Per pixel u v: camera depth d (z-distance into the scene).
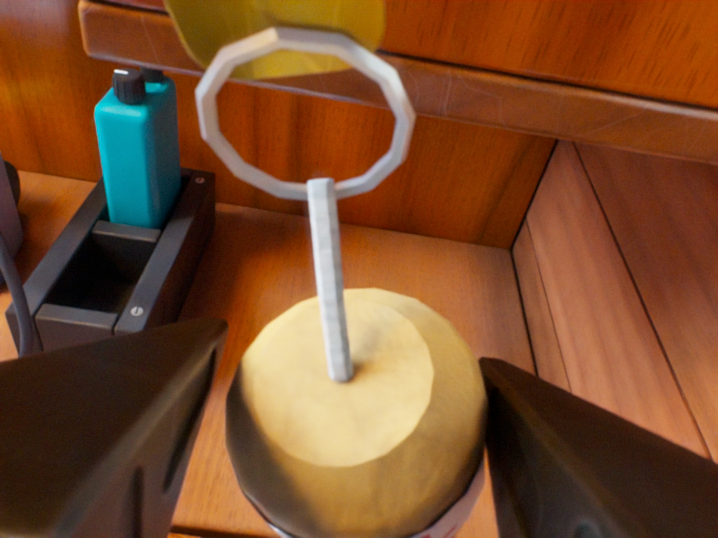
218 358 0.091
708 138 0.155
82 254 0.381
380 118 0.459
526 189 0.491
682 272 0.277
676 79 0.146
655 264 0.301
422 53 0.146
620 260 0.336
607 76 0.146
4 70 0.454
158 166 0.380
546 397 0.082
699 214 0.271
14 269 0.272
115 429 0.052
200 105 0.065
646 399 0.290
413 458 0.075
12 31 0.434
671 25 0.138
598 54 0.143
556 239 0.435
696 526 0.051
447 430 0.077
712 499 0.057
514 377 0.090
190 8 0.057
